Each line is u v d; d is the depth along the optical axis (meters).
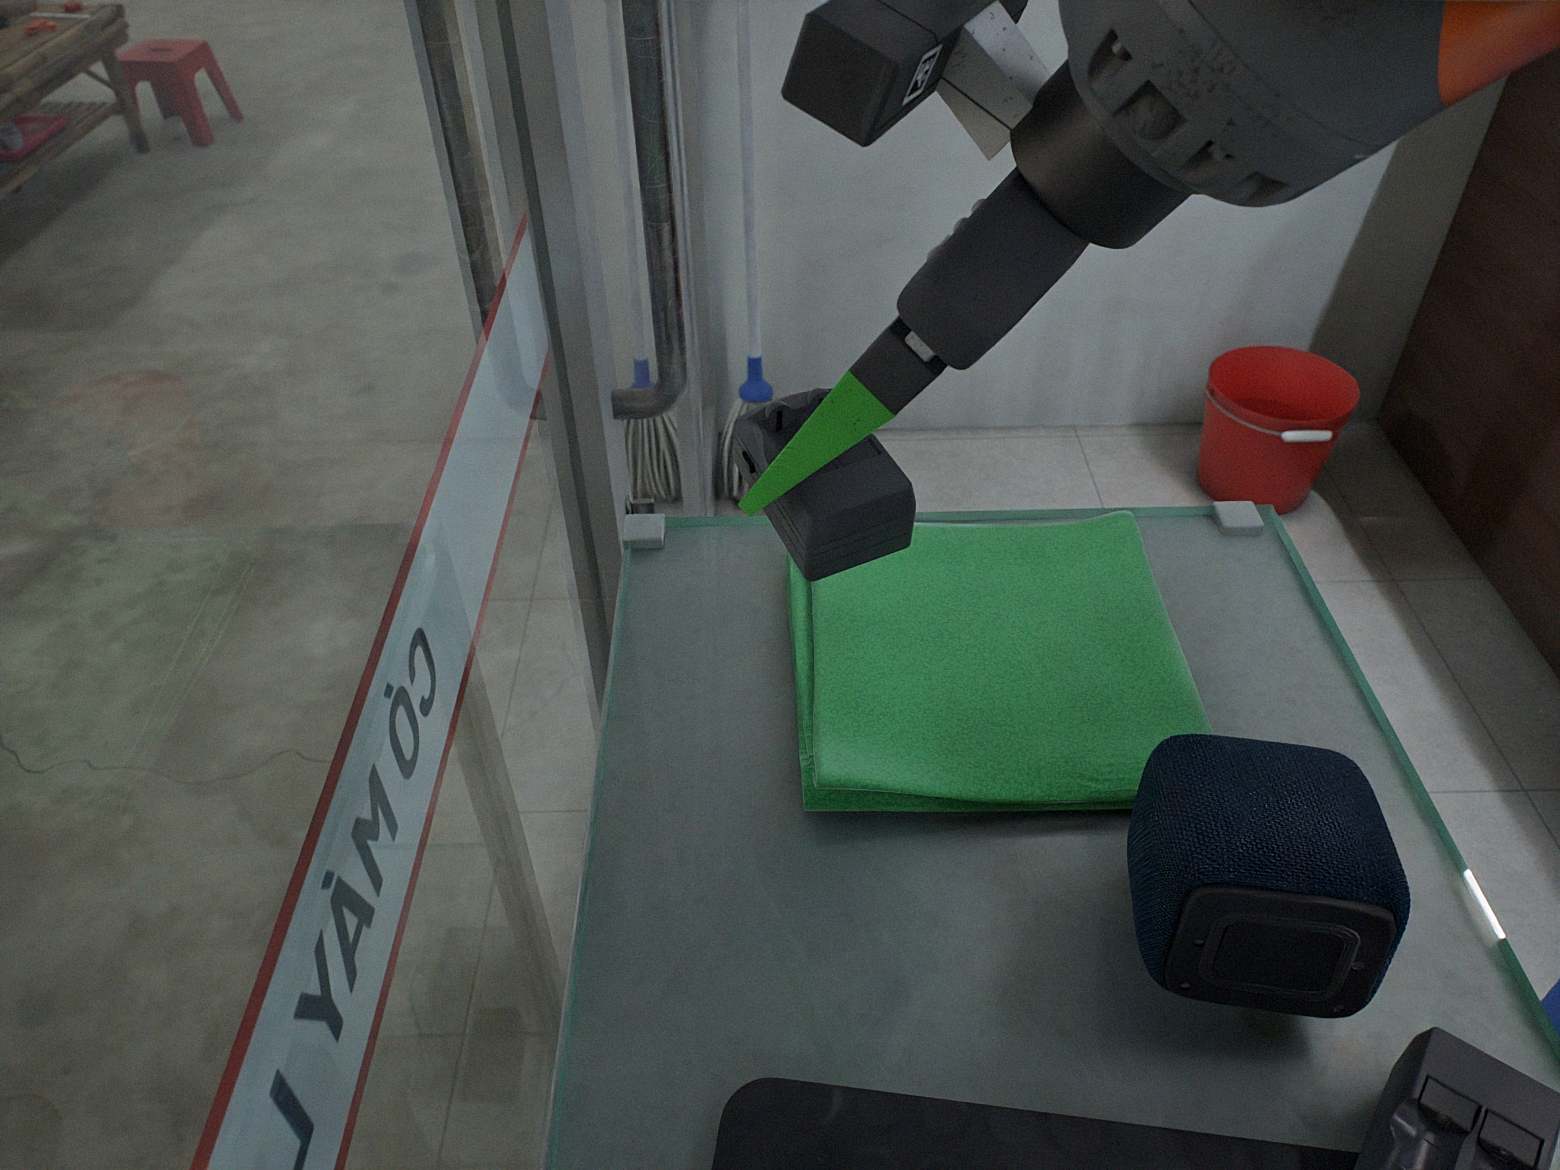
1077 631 0.615
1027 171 0.346
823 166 2.228
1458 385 2.296
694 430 1.949
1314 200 2.287
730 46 2.081
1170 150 0.301
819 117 0.326
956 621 0.622
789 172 2.235
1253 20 0.269
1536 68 2.043
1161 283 2.400
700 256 2.297
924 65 0.326
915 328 0.346
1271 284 2.405
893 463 0.466
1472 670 2.040
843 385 0.377
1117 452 2.545
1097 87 0.306
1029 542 0.667
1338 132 0.287
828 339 2.475
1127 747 0.553
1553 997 1.082
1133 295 2.417
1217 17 0.273
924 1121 0.432
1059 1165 0.419
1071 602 0.631
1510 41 0.260
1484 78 0.275
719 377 2.533
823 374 2.532
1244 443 2.263
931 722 0.569
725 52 2.088
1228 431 2.277
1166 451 2.545
